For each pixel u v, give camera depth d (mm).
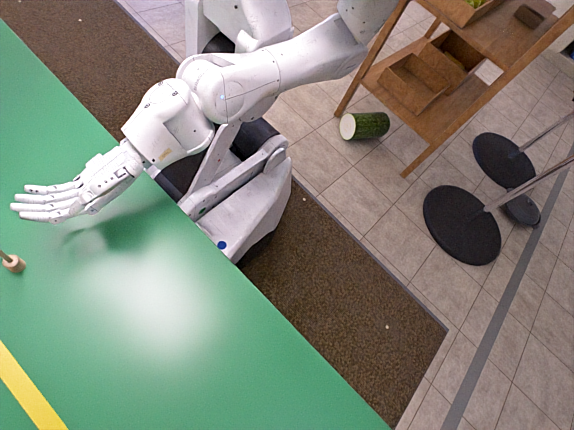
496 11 1519
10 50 655
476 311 1605
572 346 1673
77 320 470
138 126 439
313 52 561
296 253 1464
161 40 1875
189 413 455
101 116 1512
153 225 569
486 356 1501
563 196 2286
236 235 1010
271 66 517
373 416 523
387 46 2573
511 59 1316
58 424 410
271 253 1429
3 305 453
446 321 1529
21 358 431
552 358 1601
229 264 575
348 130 1858
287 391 505
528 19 1531
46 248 503
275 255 1430
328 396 518
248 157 1172
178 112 438
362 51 603
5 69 631
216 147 841
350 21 534
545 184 2293
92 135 618
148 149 449
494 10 1518
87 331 467
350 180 1780
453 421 1314
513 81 2911
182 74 489
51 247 505
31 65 653
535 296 1764
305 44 557
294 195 1615
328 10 2576
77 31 1714
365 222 1672
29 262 487
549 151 2519
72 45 1660
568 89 3166
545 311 1733
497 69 2934
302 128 1865
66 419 415
